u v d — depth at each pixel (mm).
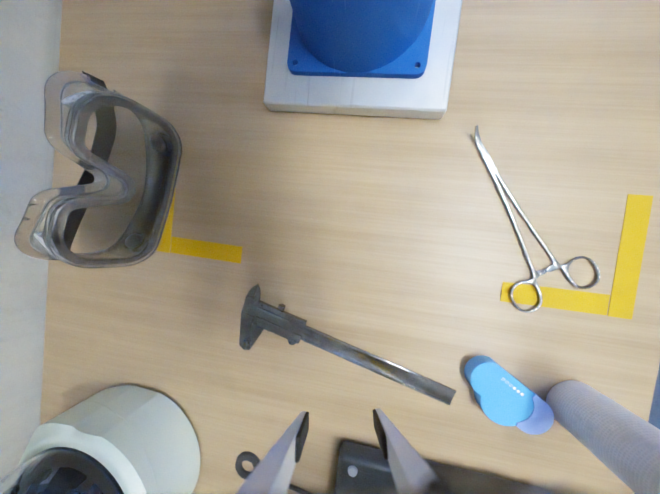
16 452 265
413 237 205
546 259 191
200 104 230
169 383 246
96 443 187
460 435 205
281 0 200
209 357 238
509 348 197
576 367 190
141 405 225
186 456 224
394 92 189
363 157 209
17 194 242
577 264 187
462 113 196
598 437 151
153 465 197
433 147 200
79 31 247
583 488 193
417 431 211
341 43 162
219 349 236
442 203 201
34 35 240
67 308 262
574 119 184
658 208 178
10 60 227
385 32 154
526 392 185
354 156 210
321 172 215
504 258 195
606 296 185
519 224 193
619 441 141
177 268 240
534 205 191
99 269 254
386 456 96
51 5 249
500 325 197
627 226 181
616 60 179
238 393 235
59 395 268
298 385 226
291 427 107
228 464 240
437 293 204
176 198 238
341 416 220
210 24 226
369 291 212
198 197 234
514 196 192
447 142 198
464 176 197
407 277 207
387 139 205
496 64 191
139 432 205
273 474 71
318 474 226
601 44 180
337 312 217
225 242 231
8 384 252
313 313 221
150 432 210
